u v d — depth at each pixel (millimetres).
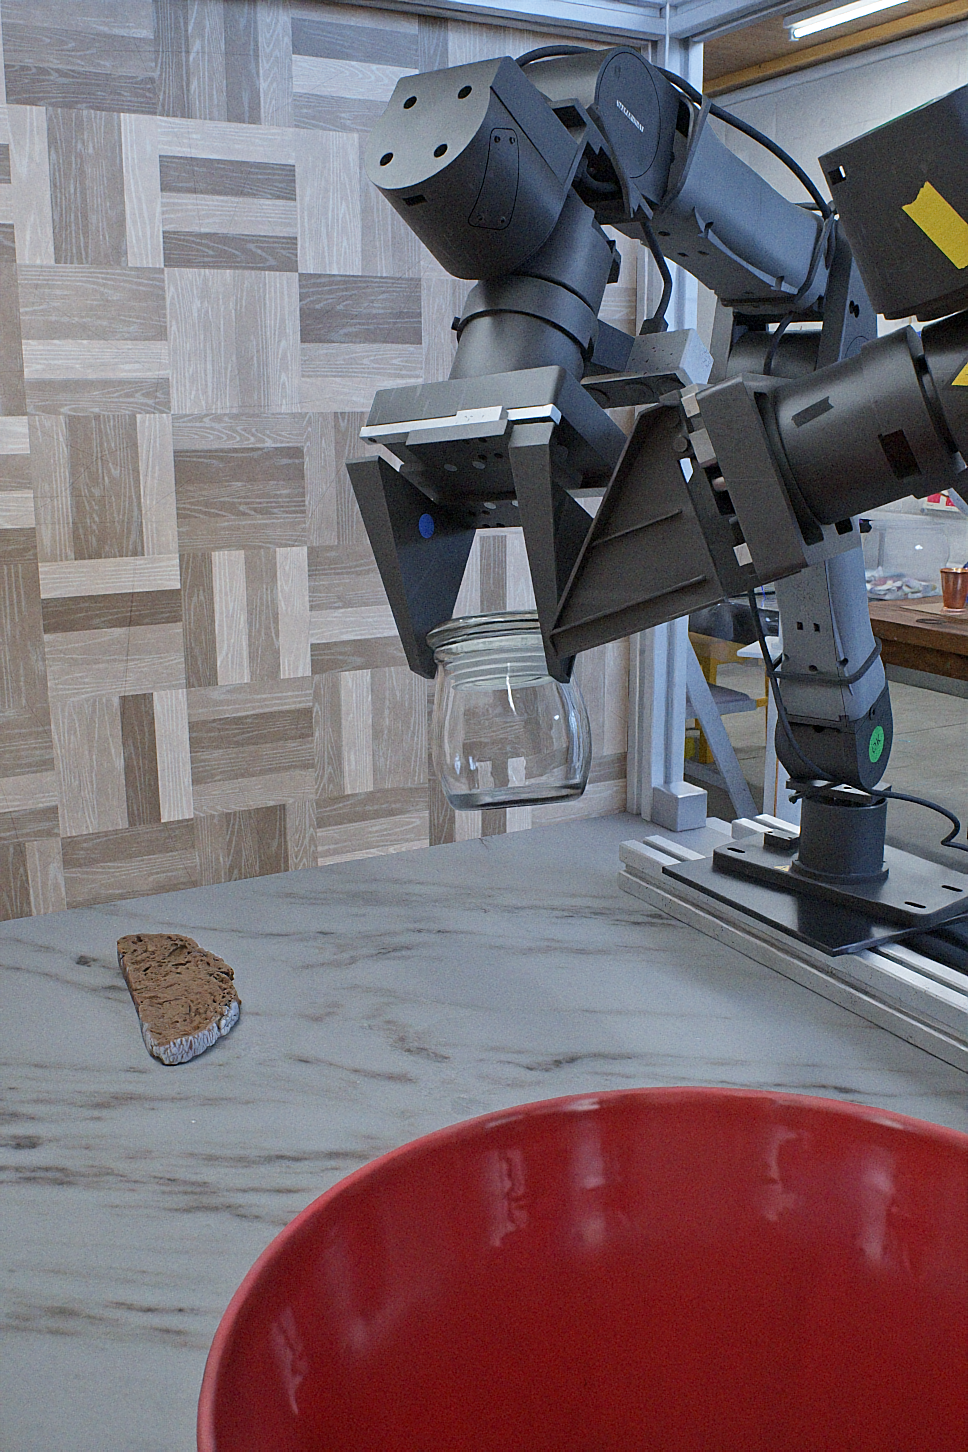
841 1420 452
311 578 1103
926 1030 814
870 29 5623
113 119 954
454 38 1066
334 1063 810
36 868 1041
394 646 1153
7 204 932
